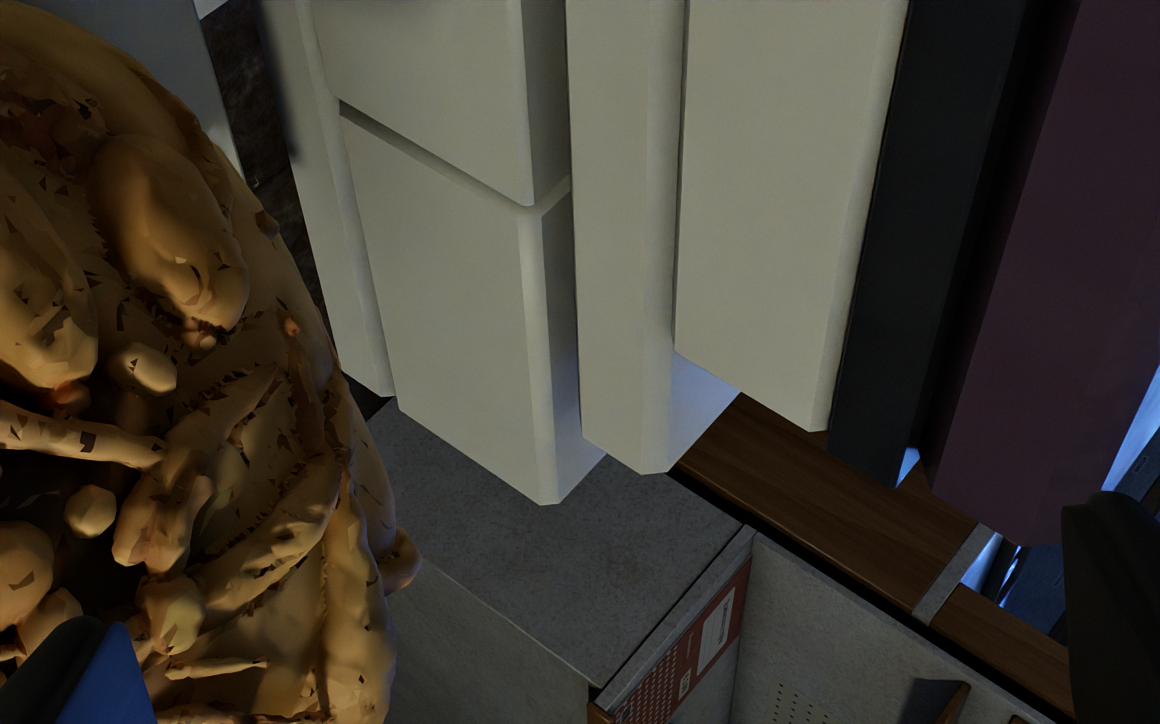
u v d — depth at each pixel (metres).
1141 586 0.061
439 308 0.407
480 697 2.200
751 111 0.278
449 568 1.959
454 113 0.338
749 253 0.307
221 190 0.192
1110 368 0.264
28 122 0.177
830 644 2.024
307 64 0.367
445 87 0.333
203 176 0.193
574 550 1.970
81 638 0.071
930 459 0.318
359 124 0.370
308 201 0.416
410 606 2.137
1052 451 0.286
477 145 0.340
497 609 1.920
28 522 0.165
